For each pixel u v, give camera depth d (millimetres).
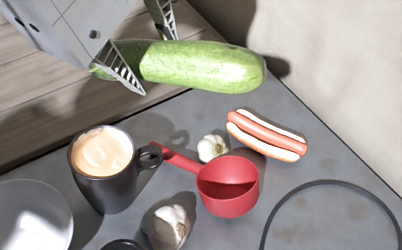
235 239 616
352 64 659
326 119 767
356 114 698
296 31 735
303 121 746
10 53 802
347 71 674
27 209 612
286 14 739
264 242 608
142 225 624
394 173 682
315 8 675
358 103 683
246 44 881
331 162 698
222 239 616
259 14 802
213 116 746
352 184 667
